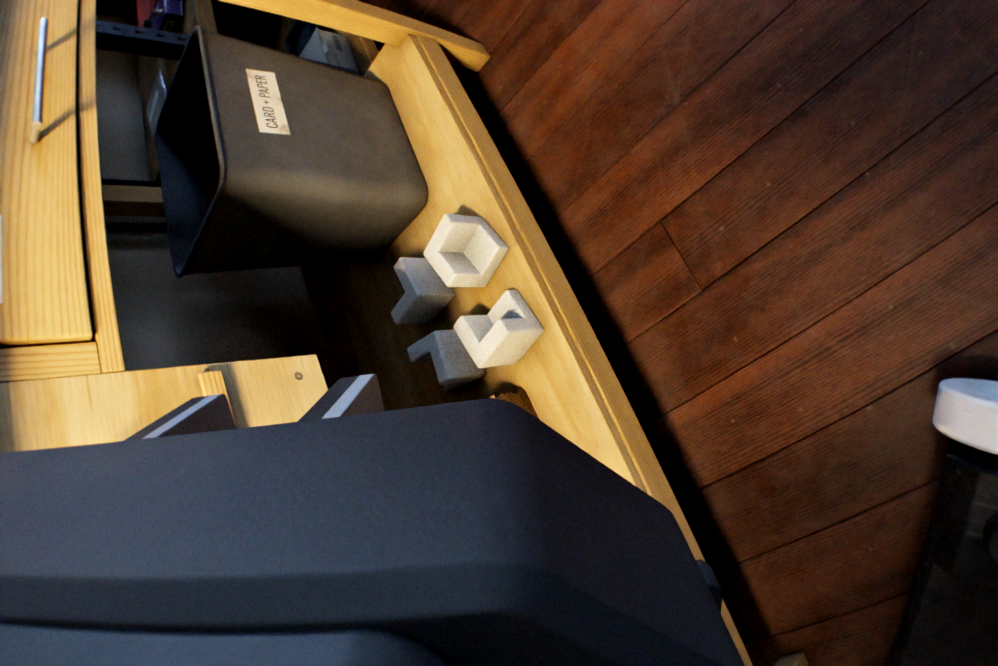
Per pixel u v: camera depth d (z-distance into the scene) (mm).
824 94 703
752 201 793
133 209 1041
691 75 835
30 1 484
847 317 715
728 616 706
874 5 635
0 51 437
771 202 774
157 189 1073
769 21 740
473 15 1138
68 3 518
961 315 612
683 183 865
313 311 1290
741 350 824
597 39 943
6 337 349
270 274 1263
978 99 566
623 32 907
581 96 978
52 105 455
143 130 1214
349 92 930
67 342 387
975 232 591
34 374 357
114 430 380
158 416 407
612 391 791
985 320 591
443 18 1201
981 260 589
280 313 1231
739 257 815
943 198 614
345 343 1162
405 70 985
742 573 836
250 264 882
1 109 416
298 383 502
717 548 864
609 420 761
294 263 942
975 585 462
